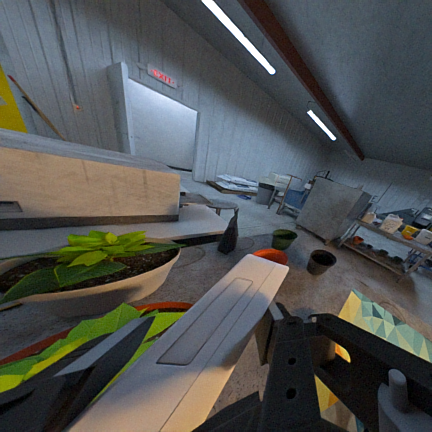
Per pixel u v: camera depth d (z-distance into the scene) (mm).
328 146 6131
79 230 394
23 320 197
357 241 2368
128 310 134
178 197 533
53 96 1765
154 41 2012
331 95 2614
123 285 208
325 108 2855
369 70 1841
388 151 4367
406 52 1487
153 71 2118
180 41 2157
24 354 127
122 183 411
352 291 482
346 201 1985
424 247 1756
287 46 1817
